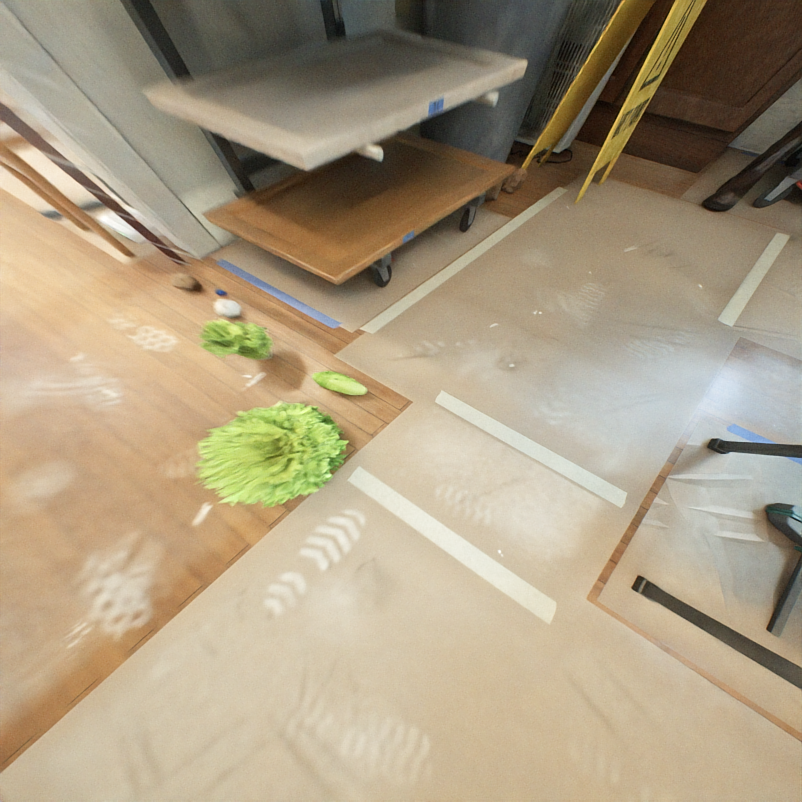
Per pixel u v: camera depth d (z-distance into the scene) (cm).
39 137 38.7
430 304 61.2
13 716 32.3
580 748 31.6
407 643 35.5
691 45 67.4
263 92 37.7
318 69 41.6
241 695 33.2
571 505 43.0
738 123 73.4
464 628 36.3
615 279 65.3
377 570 39.0
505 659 34.9
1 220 72.6
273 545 40.2
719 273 66.6
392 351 55.5
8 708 32.6
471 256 68.2
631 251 69.8
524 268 66.6
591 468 45.6
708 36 65.2
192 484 43.9
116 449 46.3
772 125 86.5
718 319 59.9
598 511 42.6
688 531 41.6
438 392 51.5
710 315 60.7
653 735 32.1
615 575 39.1
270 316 59.3
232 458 34.9
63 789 29.8
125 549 39.9
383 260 51.1
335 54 45.9
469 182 59.0
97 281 63.3
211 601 37.2
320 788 30.1
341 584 38.2
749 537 41.4
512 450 46.7
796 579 38.1
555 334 57.9
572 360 55.0
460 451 46.5
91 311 59.4
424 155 63.7
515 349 56.1
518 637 35.9
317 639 35.6
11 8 31.9
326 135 32.2
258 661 34.6
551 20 51.3
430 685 33.8
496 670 34.5
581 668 34.6
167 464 45.3
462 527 41.4
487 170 62.4
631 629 36.5
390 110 35.3
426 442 47.2
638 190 82.0
